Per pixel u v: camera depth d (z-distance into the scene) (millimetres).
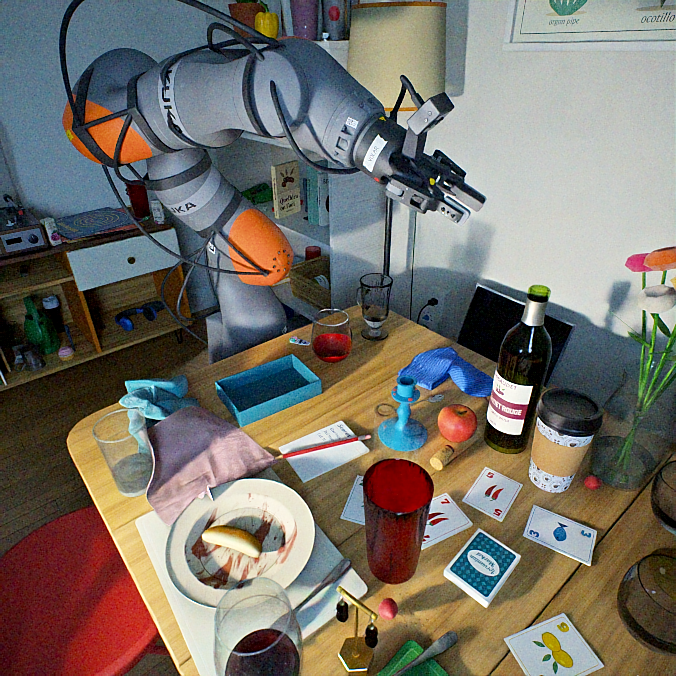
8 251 1793
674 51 1001
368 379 1017
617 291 1253
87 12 1991
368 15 1180
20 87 1948
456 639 569
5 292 1842
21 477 1785
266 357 1095
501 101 1317
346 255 1704
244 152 2138
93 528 1062
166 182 947
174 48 2248
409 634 579
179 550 651
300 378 1019
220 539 663
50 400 2170
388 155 615
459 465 808
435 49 1213
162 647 1035
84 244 1949
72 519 1082
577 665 548
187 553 650
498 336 1447
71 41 1995
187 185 960
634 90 1076
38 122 2030
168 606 612
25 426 2024
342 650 550
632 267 688
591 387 1403
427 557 665
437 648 559
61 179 2164
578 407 704
